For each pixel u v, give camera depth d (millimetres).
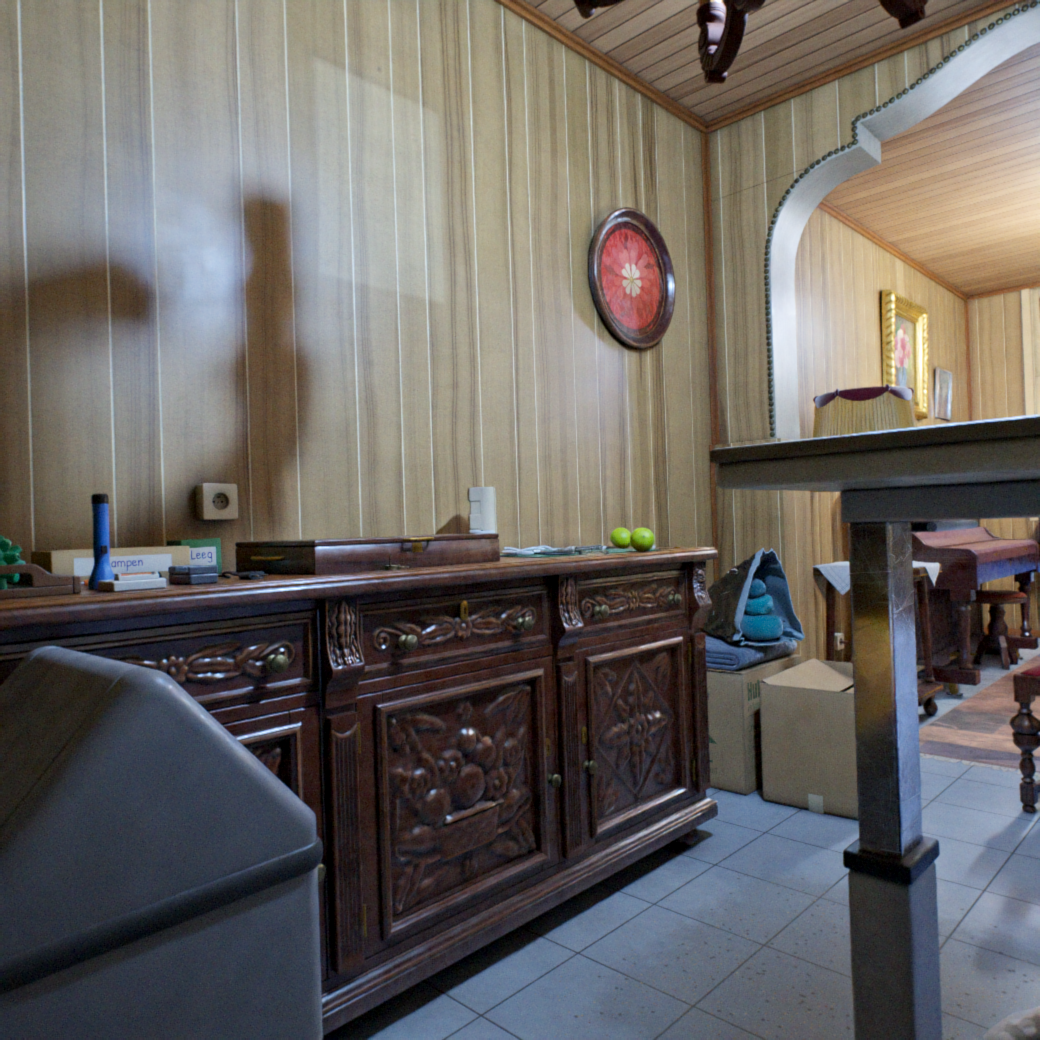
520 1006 1601
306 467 1986
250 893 831
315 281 2021
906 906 593
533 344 2610
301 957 878
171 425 1746
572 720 1931
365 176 2143
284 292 1956
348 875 1464
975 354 6269
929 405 5581
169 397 1745
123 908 741
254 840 840
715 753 2853
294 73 1995
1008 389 6114
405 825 1594
